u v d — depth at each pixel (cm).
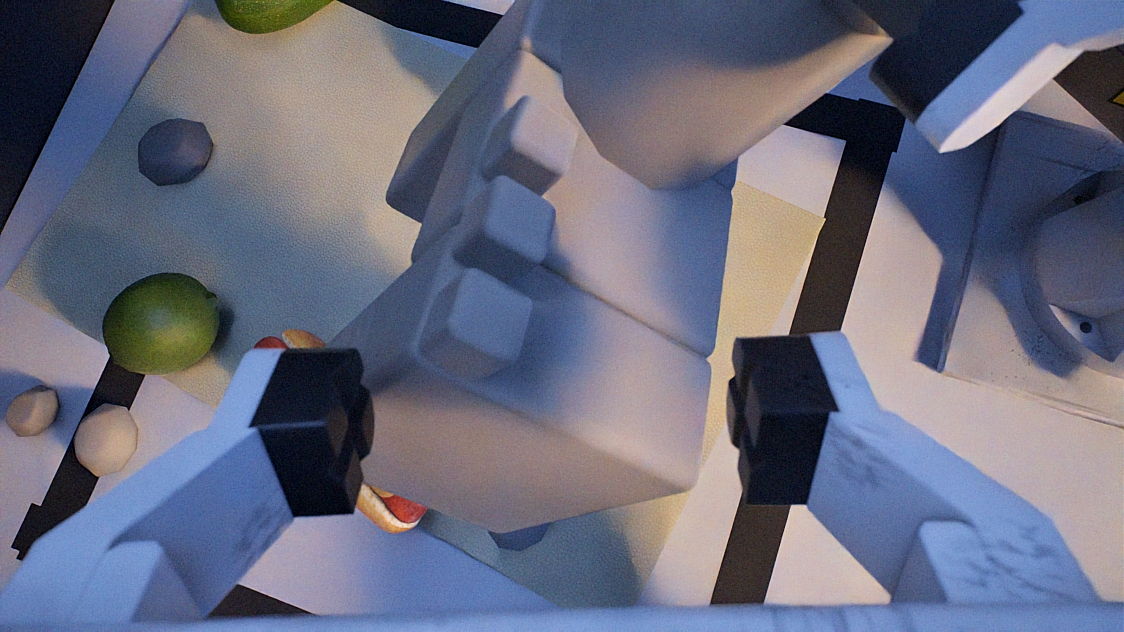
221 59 57.9
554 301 13.4
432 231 14.0
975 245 49.0
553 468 14.4
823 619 6.3
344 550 49.7
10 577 51.5
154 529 8.5
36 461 53.0
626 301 14.5
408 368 12.0
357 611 48.9
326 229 54.2
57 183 57.3
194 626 6.5
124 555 7.9
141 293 48.1
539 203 12.2
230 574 9.7
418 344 11.5
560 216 14.2
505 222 11.7
